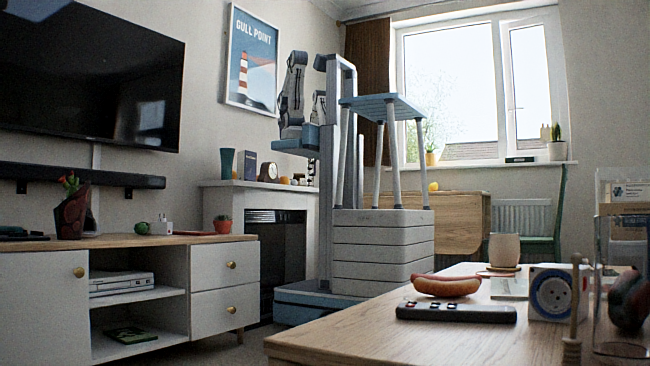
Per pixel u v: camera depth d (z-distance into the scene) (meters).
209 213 2.248
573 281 0.387
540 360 0.402
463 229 2.582
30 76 1.434
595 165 2.606
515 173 2.878
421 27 3.414
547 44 2.927
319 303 2.054
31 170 1.426
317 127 2.221
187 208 2.210
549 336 0.484
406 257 1.920
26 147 1.493
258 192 2.345
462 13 3.163
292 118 2.234
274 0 2.866
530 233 2.718
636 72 2.484
